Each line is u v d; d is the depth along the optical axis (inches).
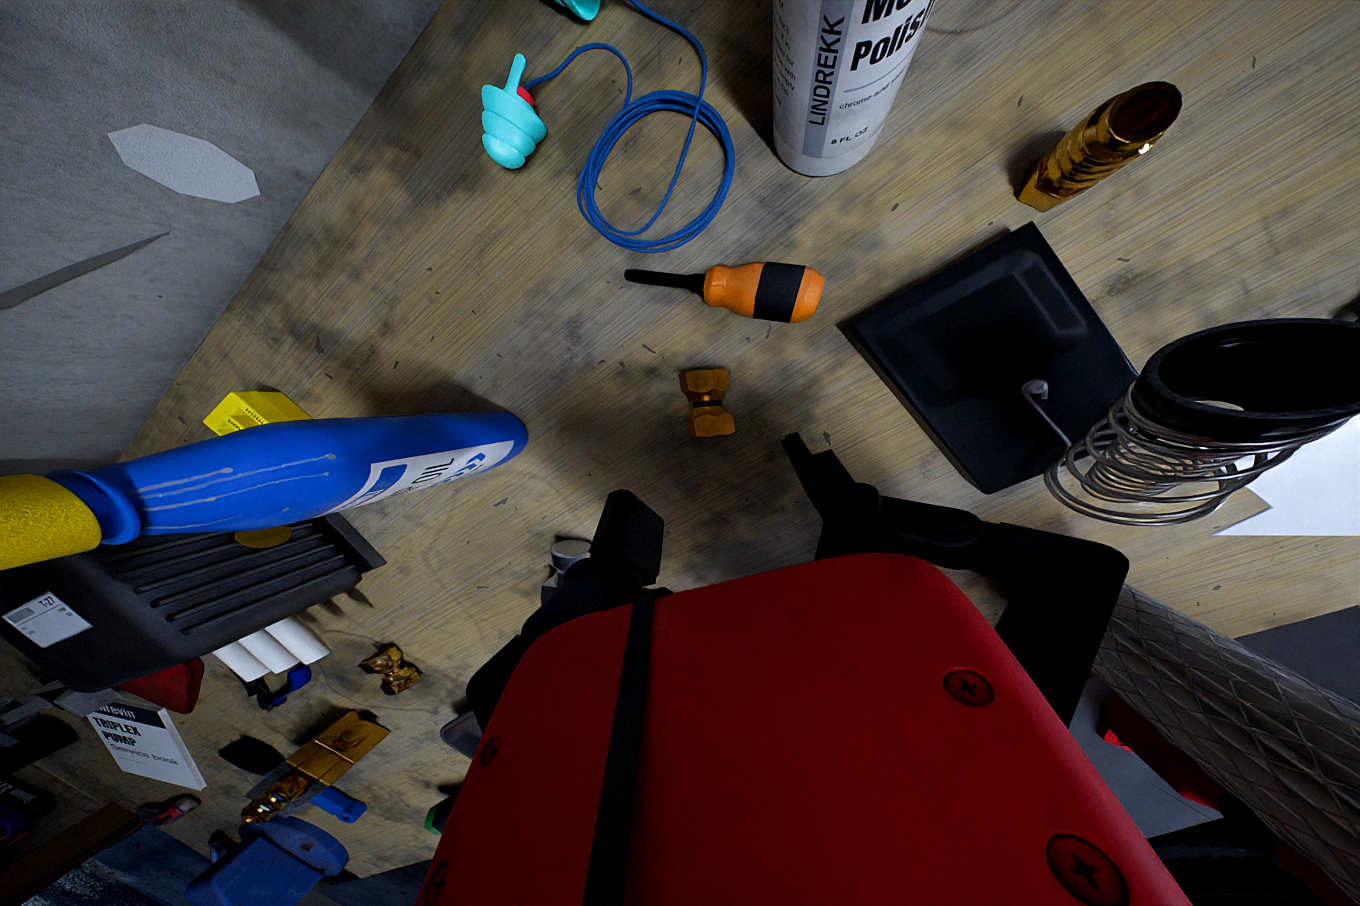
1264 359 4.35
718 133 7.40
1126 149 5.57
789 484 9.90
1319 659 14.93
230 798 20.97
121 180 7.38
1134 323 7.64
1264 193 6.72
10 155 6.41
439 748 16.35
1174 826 18.84
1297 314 7.22
